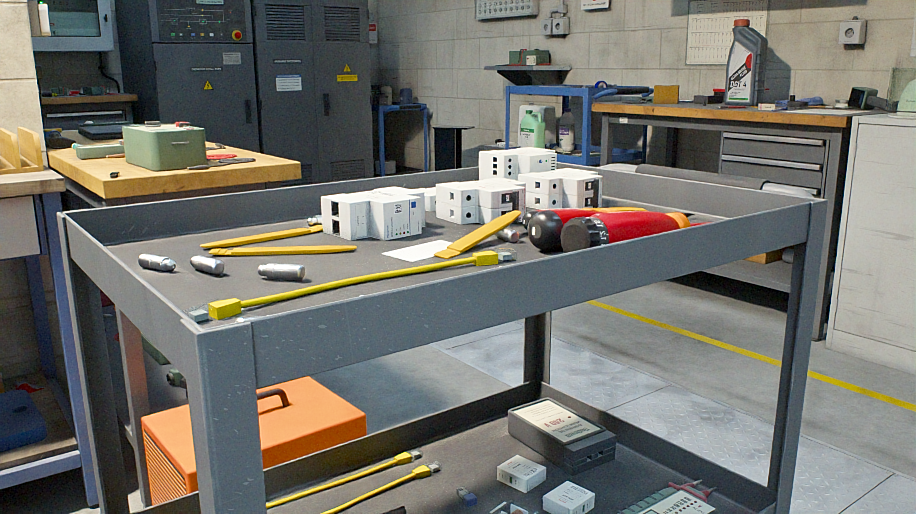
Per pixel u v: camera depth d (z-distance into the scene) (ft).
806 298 2.345
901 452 6.522
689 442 6.751
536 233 2.096
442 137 15.551
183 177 5.309
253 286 1.820
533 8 14.567
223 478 1.253
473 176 3.094
